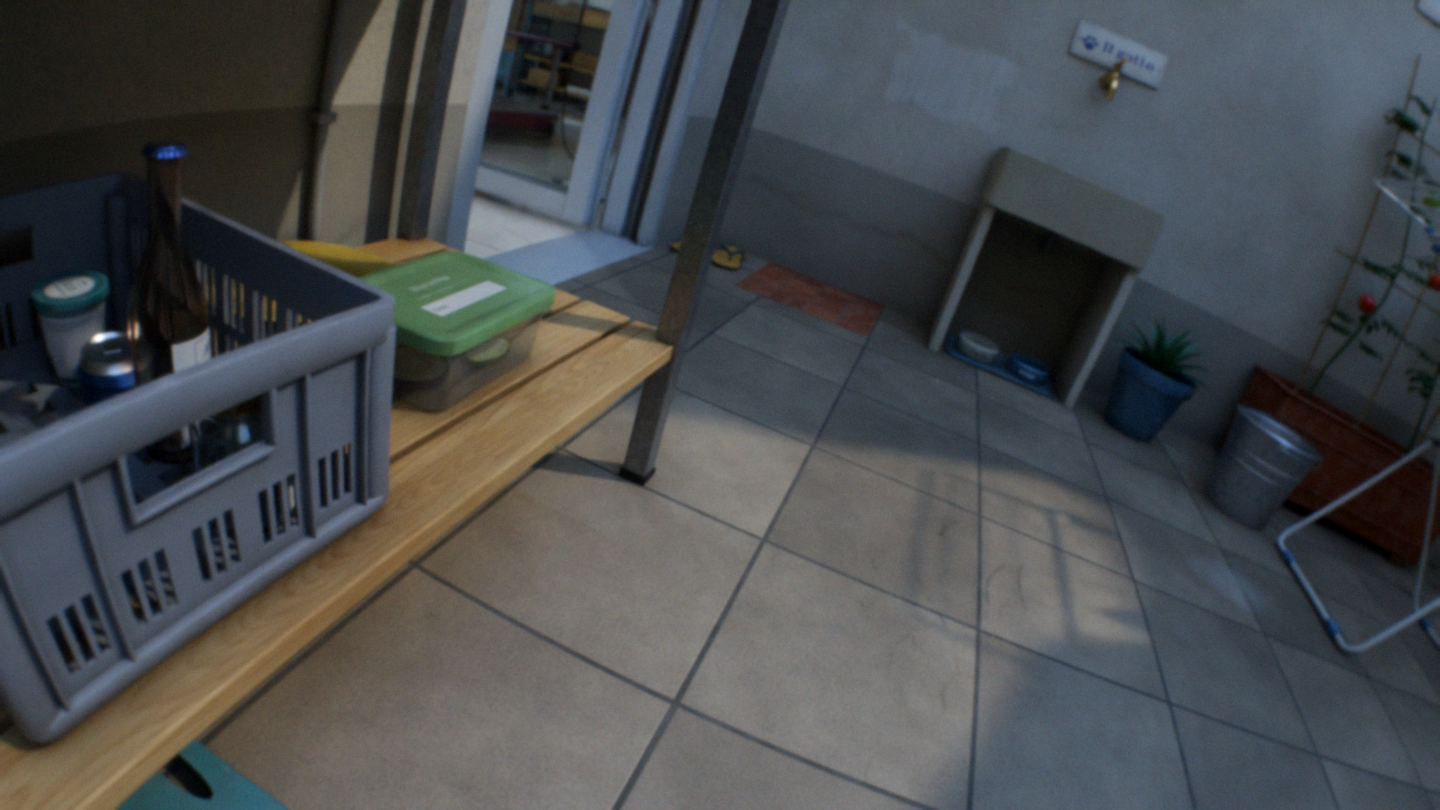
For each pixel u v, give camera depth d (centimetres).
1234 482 158.2
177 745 27.2
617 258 189.3
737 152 78.8
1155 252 197.3
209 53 56.2
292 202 77.9
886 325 209.7
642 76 186.2
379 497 44.8
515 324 65.1
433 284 64.8
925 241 219.2
